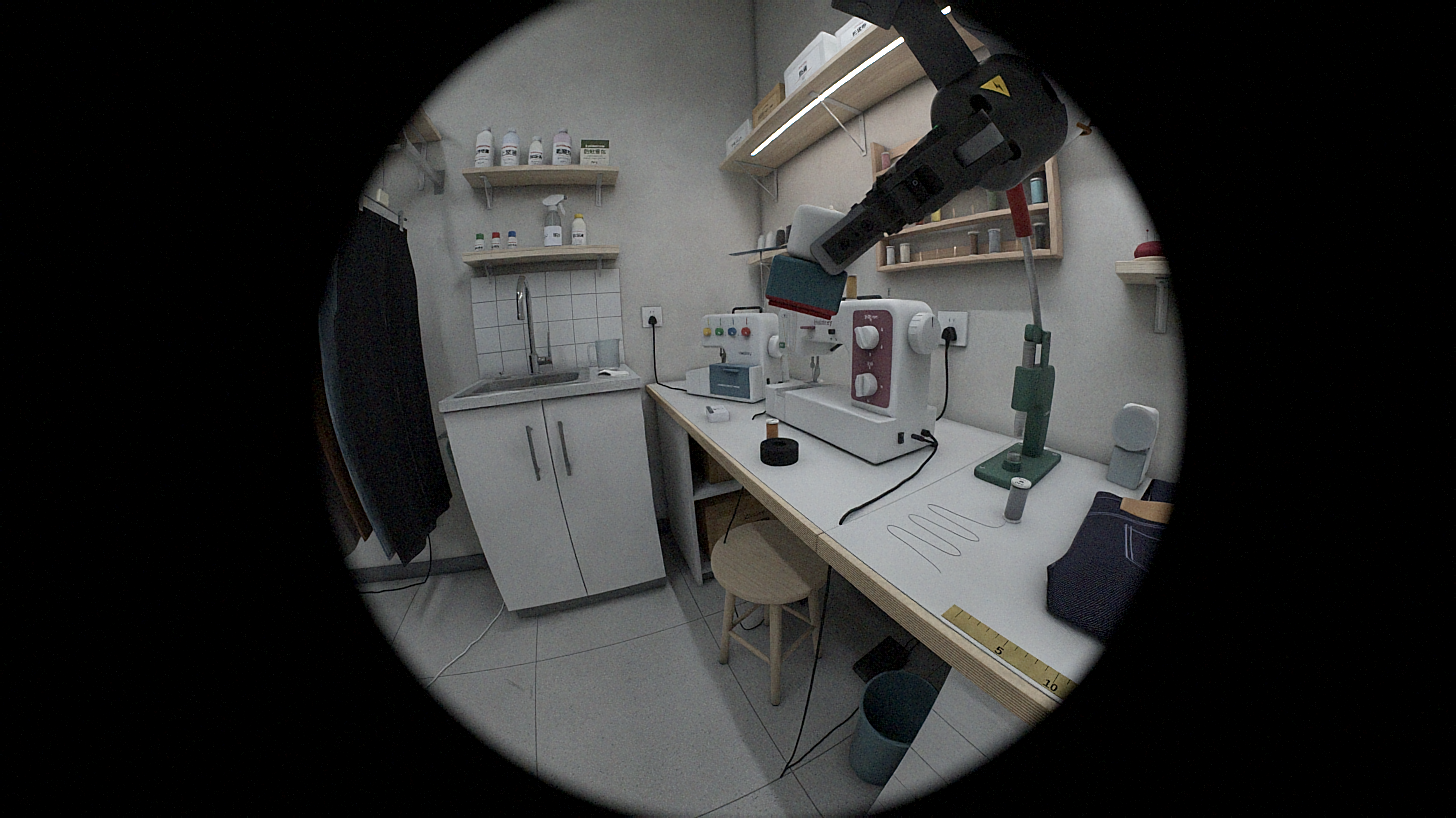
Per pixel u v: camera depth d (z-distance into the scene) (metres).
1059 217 0.483
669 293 1.421
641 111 1.190
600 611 1.080
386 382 0.709
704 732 0.667
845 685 0.791
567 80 1.018
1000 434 0.688
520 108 0.970
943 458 0.590
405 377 0.815
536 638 0.916
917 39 0.135
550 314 1.210
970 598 0.264
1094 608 0.187
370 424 0.604
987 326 0.695
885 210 0.150
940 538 0.363
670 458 1.342
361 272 0.580
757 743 0.637
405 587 0.987
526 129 1.006
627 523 1.073
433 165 0.874
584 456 0.973
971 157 0.113
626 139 1.195
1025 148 0.126
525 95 0.963
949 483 0.494
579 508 0.990
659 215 1.332
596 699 0.734
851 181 0.998
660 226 1.345
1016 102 0.115
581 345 1.289
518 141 0.945
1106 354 0.465
